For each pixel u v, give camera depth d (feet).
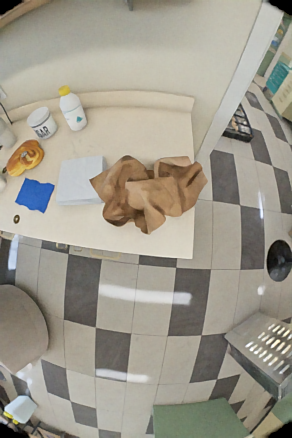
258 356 1.993
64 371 3.121
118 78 1.272
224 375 3.116
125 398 2.919
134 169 1.253
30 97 1.350
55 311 3.668
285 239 4.217
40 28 0.471
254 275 3.961
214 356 3.358
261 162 4.915
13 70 0.848
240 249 4.154
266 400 2.337
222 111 1.515
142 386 3.095
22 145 1.334
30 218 1.296
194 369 3.257
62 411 2.425
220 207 4.446
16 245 4.090
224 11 0.352
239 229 4.294
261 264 4.035
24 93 1.254
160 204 1.145
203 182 1.128
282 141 5.329
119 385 3.088
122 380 3.152
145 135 1.513
